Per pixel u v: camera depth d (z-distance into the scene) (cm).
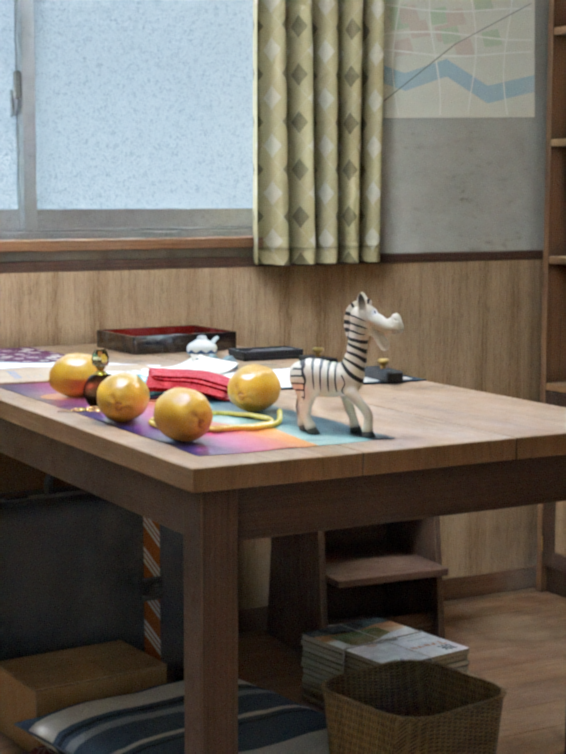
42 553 310.7
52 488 320.1
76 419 229.3
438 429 220.1
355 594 373.9
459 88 385.2
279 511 201.7
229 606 197.7
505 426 223.0
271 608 367.3
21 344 336.3
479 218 392.6
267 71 354.6
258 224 360.3
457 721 236.4
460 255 390.5
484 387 398.8
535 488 222.2
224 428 215.6
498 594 406.9
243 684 294.5
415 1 376.2
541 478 222.5
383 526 375.2
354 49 361.0
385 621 330.2
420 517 212.8
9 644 308.9
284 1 350.5
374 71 365.6
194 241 351.8
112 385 222.5
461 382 395.1
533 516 411.4
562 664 346.9
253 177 357.6
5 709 300.3
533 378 406.3
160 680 302.1
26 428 254.0
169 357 314.4
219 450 201.6
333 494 205.5
